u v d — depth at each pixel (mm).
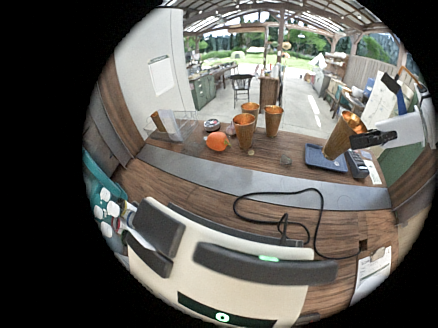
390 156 1061
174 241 107
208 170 428
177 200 334
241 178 413
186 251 111
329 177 422
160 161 439
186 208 320
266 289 85
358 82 2053
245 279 62
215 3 1660
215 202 348
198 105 2493
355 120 248
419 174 170
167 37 437
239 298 72
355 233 262
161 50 464
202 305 52
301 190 380
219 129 601
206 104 2861
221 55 18827
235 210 330
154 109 636
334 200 355
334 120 2565
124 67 254
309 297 138
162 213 130
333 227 291
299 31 16301
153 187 349
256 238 204
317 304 111
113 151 303
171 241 105
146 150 480
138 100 470
